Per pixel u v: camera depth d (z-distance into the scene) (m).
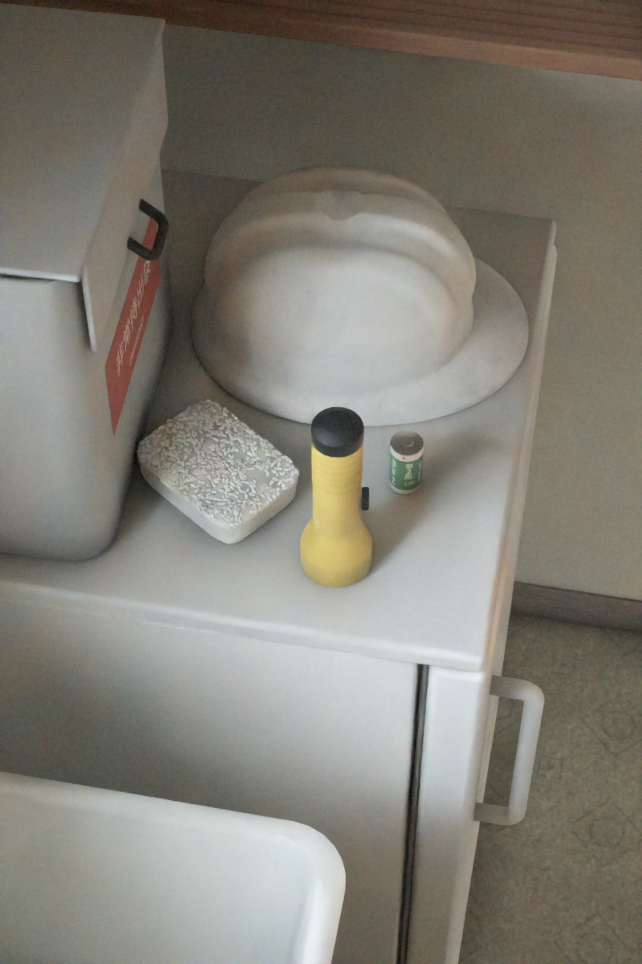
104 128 1.308
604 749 2.348
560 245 1.978
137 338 1.458
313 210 1.499
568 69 1.509
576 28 1.516
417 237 1.503
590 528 2.323
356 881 1.705
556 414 2.177
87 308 1.261
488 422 1.545
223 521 1.445
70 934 1.568
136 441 1.504
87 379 1.316
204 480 1.469
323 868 1.403
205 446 1.490
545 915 2.207
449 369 1.555
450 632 1.415
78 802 1.441
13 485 1.389
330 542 1.412
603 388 2.130
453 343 1.552
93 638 1.479
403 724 1.489
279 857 1.433
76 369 1.298
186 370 1.582
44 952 1.596
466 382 1.554
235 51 1.863
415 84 1.853
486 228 1.689
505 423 1.545
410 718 1.481
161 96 1.403
